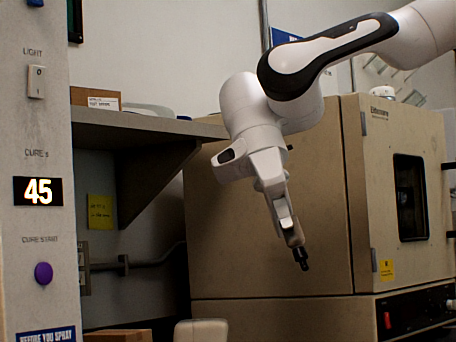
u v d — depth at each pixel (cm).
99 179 193.0
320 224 182.6
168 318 204.2
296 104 146.2
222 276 196.0
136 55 208.0
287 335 186.0
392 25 146.6
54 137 92.4
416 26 149.3
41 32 92.3
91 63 194.6
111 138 175.0
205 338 137.8
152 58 213.0
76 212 185.9
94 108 154.8
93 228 189.0
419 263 196.8
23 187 87.9
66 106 94.4
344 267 179.0
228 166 147.2
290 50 143.3
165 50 217.7
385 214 183.8
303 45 144.4
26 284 86.9
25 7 90.6
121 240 196.9
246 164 148.0
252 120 148.6
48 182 90.9
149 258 204.3
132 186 194.2
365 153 178.6
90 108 154.0
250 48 251.1
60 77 94.1
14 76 88.5
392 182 188.6
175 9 222.9
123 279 196.0
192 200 201.5
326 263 181.4
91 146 185.7
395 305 183.8
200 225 200.0
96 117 155.0
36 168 89.8
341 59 144.9
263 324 189.5
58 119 93.2
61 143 93.2
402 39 147.9
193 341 137.9
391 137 190.6
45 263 88.9
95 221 189.7
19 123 88.4
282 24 268.1
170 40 219.8
